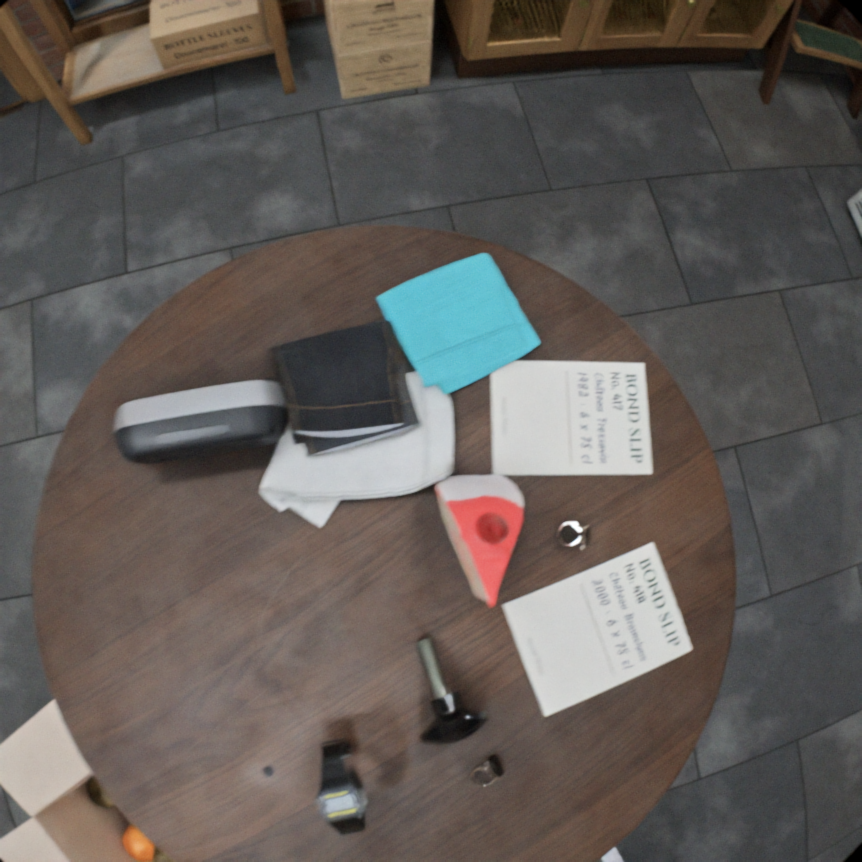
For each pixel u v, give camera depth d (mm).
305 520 524
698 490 539
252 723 489
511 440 541
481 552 459
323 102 1669
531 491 535
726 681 1392
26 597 1379
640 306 1572
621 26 1603
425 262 573
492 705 499
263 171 1618
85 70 1482
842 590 1441
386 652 505
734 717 1374
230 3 1391
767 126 1715
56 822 1044
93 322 1521
